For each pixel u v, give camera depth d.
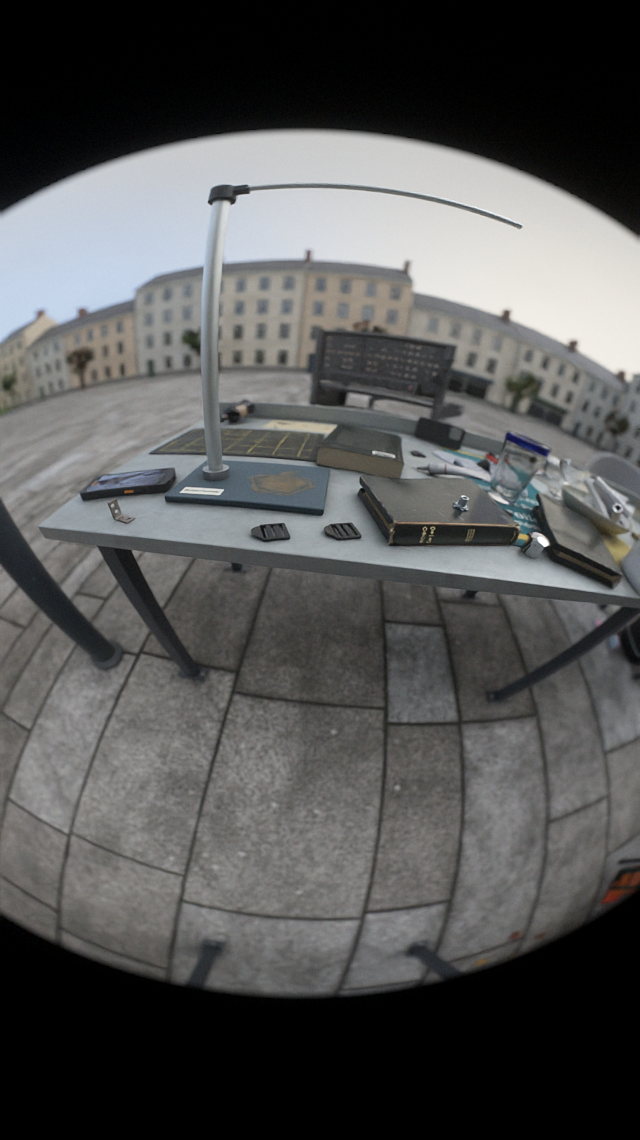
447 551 0.329
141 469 0.472
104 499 0.380
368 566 0.306
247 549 0.308
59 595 0.626
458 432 0.776
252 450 0.553
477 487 0.411
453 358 0.846
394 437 0.606
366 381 1.096
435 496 0.376
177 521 0.340
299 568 0.321
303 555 0.306
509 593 0.312
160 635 0.660
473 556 0.326
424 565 0.305
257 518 0.354
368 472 0.495
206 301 0.210
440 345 0.846
